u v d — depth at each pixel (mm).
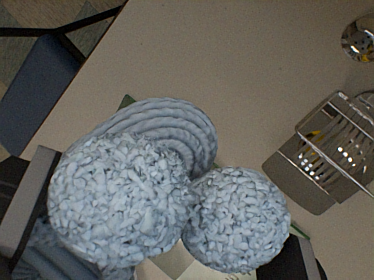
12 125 1113
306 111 421
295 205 466
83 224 96
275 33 408
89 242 99
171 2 451
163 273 614
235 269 135
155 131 154
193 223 130
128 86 521
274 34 409
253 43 423
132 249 100
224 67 448
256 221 127
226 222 126
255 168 474
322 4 378
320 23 385
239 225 126
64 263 139
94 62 534
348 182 408
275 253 136
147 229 97
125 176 97
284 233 133
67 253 140
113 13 1138
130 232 97
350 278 465
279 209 134
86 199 97
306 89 413
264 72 428
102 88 543
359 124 399
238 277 538
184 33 456
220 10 427
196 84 472
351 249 451
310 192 447
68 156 106
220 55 445
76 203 96
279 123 440
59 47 952
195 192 135
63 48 957
